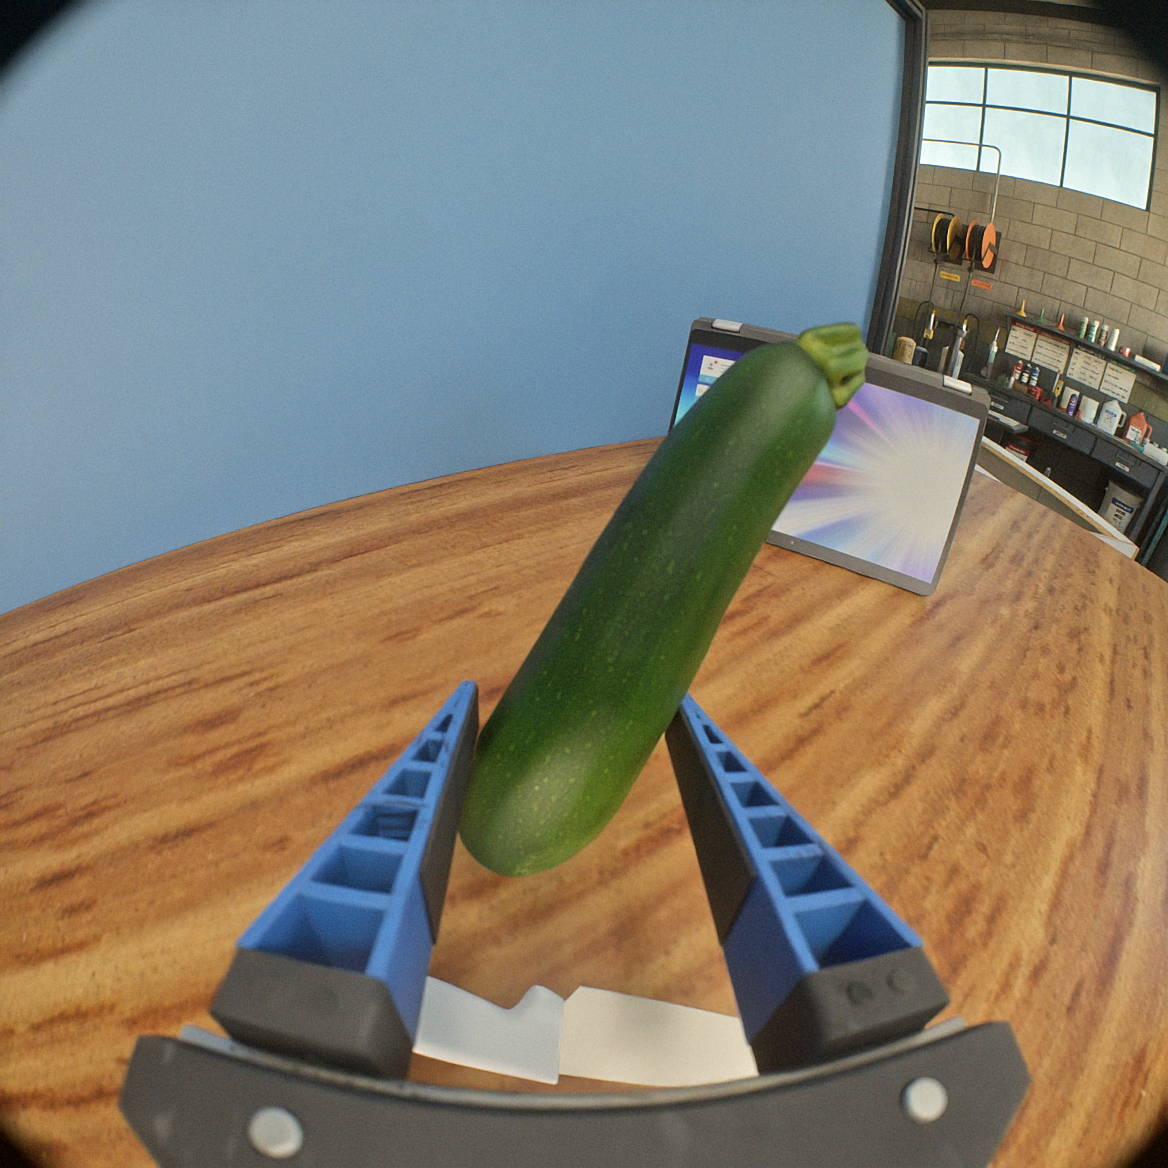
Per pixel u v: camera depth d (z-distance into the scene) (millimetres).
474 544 452
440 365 501
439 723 127
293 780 242
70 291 244
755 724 296
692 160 495
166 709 267
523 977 175
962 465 376
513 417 586
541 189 438
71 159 178
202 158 252
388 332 449
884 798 249
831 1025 51
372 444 507
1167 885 159
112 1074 95
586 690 128
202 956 154
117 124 186
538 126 390
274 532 460
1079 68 1271
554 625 138
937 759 269
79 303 255
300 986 51
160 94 192
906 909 193
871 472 419
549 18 310
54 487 315
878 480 418
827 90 501
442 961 177
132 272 273
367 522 480
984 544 535
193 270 307
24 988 104
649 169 479
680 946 188
